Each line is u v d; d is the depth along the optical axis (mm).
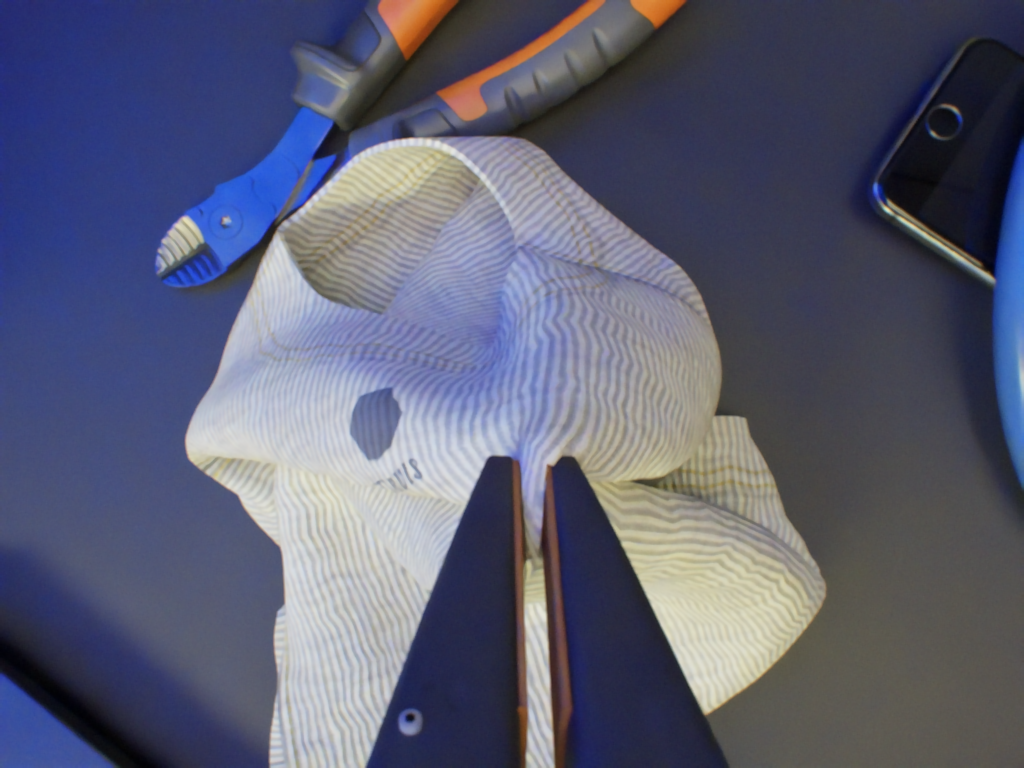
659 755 97
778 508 269
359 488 215
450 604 114
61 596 277
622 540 168
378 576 255
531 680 260
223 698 274
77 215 288
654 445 164
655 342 190
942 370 282
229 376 238
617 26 265
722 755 98
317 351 207
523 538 134
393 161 256
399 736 98
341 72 268
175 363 284
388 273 282
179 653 275
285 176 276
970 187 268
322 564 251
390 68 276
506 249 272
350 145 269
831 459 280
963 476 279
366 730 244
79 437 282
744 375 282
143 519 279
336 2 294
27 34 294
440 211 281
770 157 289
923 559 277
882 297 284
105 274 286
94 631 276
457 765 95
